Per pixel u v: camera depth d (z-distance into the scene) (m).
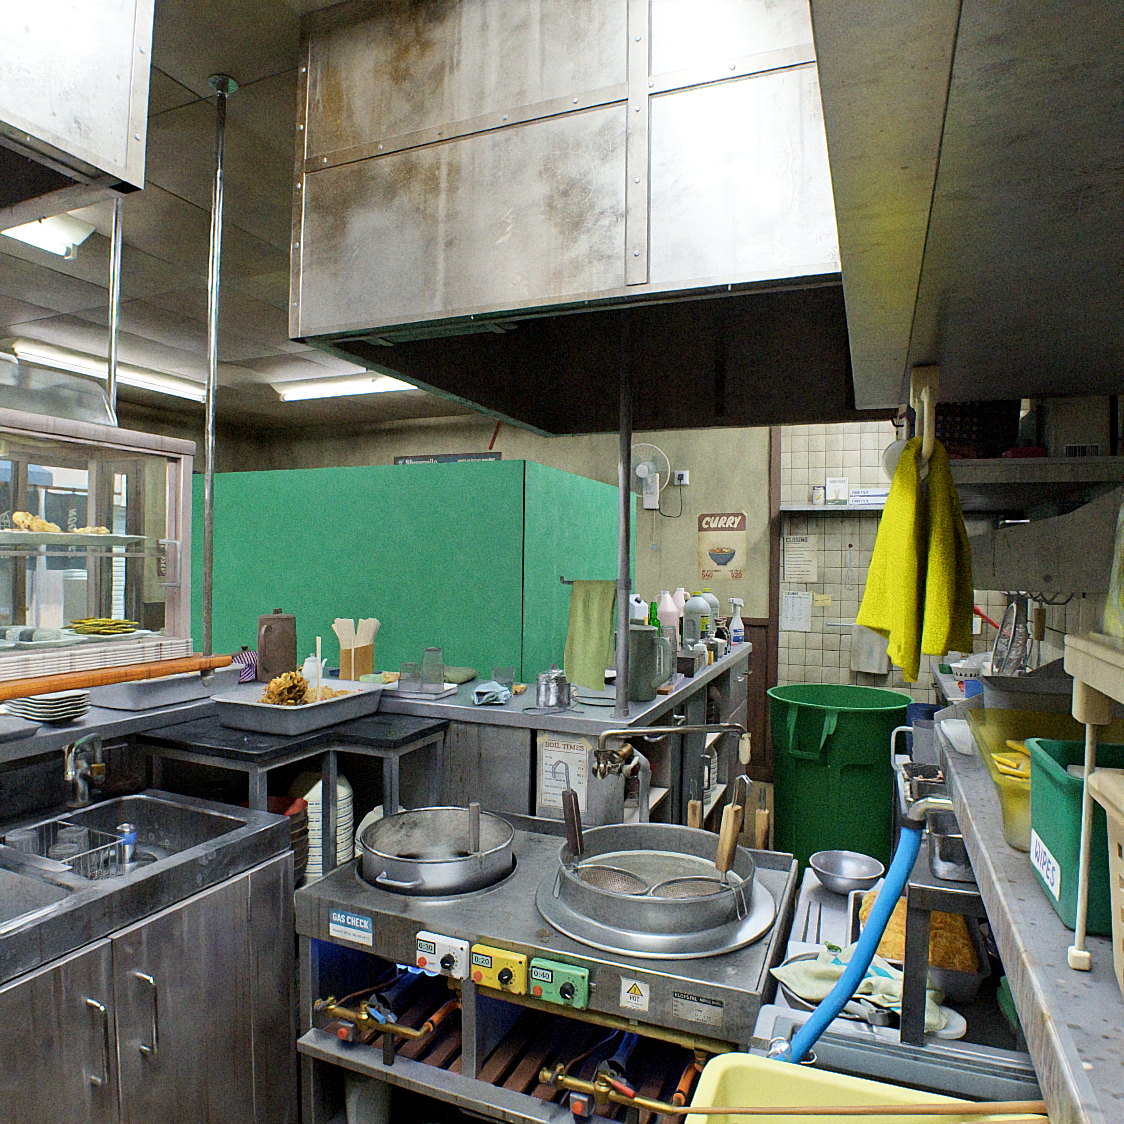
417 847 1.813
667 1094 1.394
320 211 1.337
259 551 3.008
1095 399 1.019
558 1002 1.268
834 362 2.105
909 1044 1.006
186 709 1.973
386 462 5.779
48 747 1.624
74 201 0.919
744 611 4.766
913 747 1.458
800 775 3.176
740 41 1.055
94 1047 1.168
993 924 0.462
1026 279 0.516
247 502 3.031
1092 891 0.390
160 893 1.308
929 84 0.300
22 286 2.868
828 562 4.575
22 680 1.261
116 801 1.700
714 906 1.342
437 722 2.038
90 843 1.635
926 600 0.718
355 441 5.889
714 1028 1.192
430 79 1.250
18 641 1.288
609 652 1.969
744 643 3.770
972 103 0.317
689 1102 1.310
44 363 3.731
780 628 4.682
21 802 1.564
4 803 1.530
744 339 2.197
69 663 1.350
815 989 1.150
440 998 1.636
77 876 1.272
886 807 3.102
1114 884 0.321
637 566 5.031
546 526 2.745
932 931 1.286
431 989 1.664
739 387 2.204
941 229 0.444
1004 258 0.482
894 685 4.433
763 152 1.044
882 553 0.793
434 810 1.827
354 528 2.834
